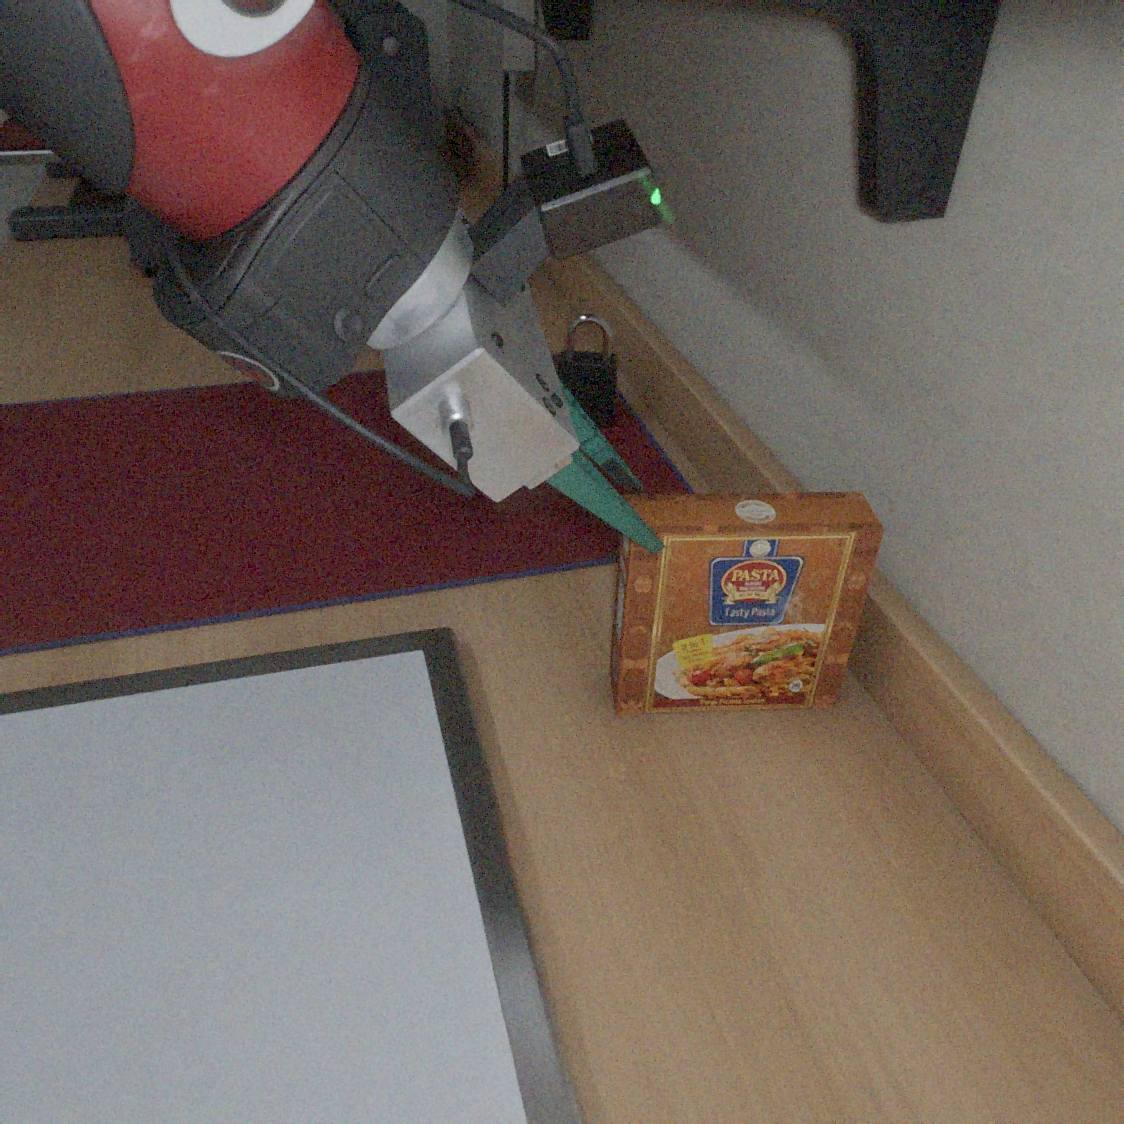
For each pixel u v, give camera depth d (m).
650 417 0.838
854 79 0.520
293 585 0.623
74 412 0.805
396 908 0.411
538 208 0.324
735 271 0.692
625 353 0.889
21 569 0.627
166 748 0.480
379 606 0.612
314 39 0.271
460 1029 0.369
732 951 0.424
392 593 0.619
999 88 0.419
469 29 1.421
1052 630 0.436
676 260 0.794
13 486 0.708
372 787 0.464
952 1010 0.405
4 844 0.431
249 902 0.411
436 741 0.490
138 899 0.410
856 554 0.482
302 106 0.271
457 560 0.651
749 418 0.705
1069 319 0.400
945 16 0.403
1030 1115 0.371
